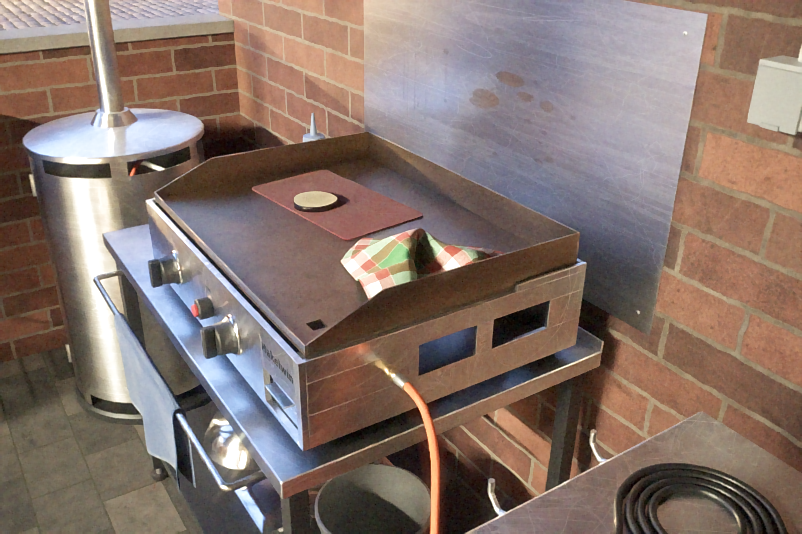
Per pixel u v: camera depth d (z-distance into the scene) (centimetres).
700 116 104.3
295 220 130.8
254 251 119.4
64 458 198.9
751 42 95.3
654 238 115.9
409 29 157.5
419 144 164.6
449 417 109.3
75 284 195.4
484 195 131.0
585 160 124.3
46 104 216.9
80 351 206.8
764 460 65.0
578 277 115.9
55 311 241.9
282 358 96.1
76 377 217.2
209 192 142.2
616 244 122.9
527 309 129.5
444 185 140.5
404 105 165.9
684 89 105.1
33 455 199.6
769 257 100.4
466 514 162.0
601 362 132.8
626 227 120.2
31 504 183.6
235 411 108.9
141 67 227.8
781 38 91.9
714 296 109.4
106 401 216.7
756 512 59.0
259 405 110.2
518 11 129.1
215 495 165.7
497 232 127.5
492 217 130.5
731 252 105.2
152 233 140.8
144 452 201.8
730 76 99.0
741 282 105.0
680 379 118.4
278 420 103.5
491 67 138.5
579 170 125.9
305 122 210.7
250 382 110.3
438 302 102.6
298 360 92.7
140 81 229.2
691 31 101.9
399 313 99.4
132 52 224.6
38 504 183.7
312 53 197.4
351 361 96.6
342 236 124.3
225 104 247.1
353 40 178.3
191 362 121.4
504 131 139.7
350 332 95.9
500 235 126.4
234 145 254.4
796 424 102.7
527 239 124.0
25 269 231.5
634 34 110.0
